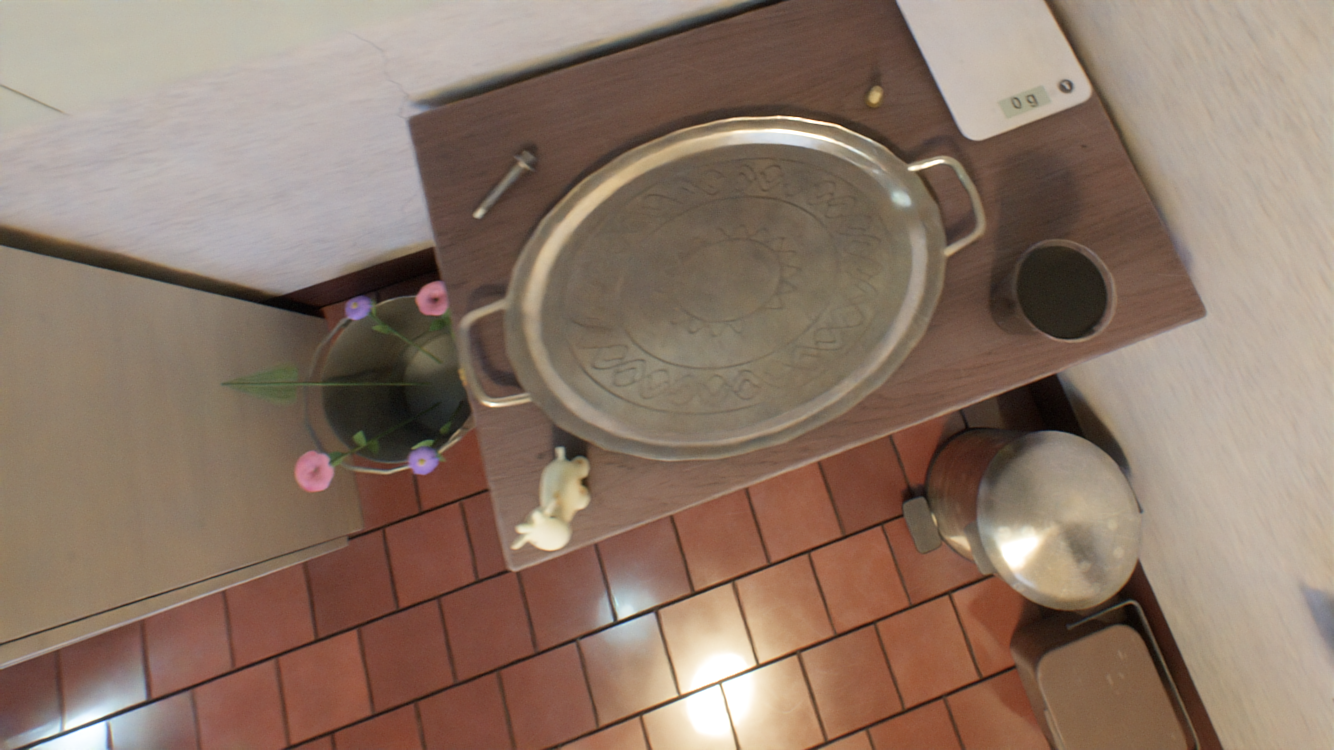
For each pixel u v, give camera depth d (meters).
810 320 0.872
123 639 1.466
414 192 1.251
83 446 0.937
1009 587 1.494
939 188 0.922
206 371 1.205
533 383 0.836
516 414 0.845
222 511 1.140
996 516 1.188
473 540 1.518
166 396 1.102
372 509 1.534
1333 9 0.669
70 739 1.418
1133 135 0.999
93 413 0.967
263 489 1.250
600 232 0.901
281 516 1.274
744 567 1.504
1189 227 0.947
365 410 1.437
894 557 1.518
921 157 0.933
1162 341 1.081
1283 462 0.915
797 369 0.856
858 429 0.841
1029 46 0.957
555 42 0.964
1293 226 0.788
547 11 0.894
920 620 1.478
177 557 1.027
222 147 0.934
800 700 1.438
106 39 0.256
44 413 0.899
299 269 1.402
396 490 1.544
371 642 1.465
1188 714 1.367
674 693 1.441
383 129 1.024
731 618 1.478
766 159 0.928
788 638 1.468
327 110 0.935
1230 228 0.878
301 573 1.500
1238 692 1.178
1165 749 1.245
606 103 0.953
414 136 0.940
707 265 0.890
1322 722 0.998
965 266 0.894
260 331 1.385
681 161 0.927
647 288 0.882
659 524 1.527
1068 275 0.763
